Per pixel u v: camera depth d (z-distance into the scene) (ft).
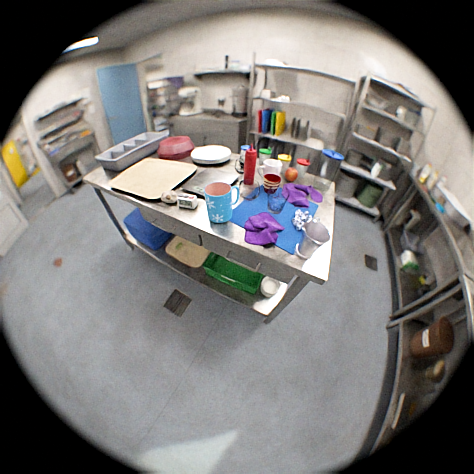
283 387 2.838
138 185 2.522
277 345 3.499
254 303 3.501
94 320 3.411
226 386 2.851
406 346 2.547
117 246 5.132
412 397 1.572
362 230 6.260
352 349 3.305
